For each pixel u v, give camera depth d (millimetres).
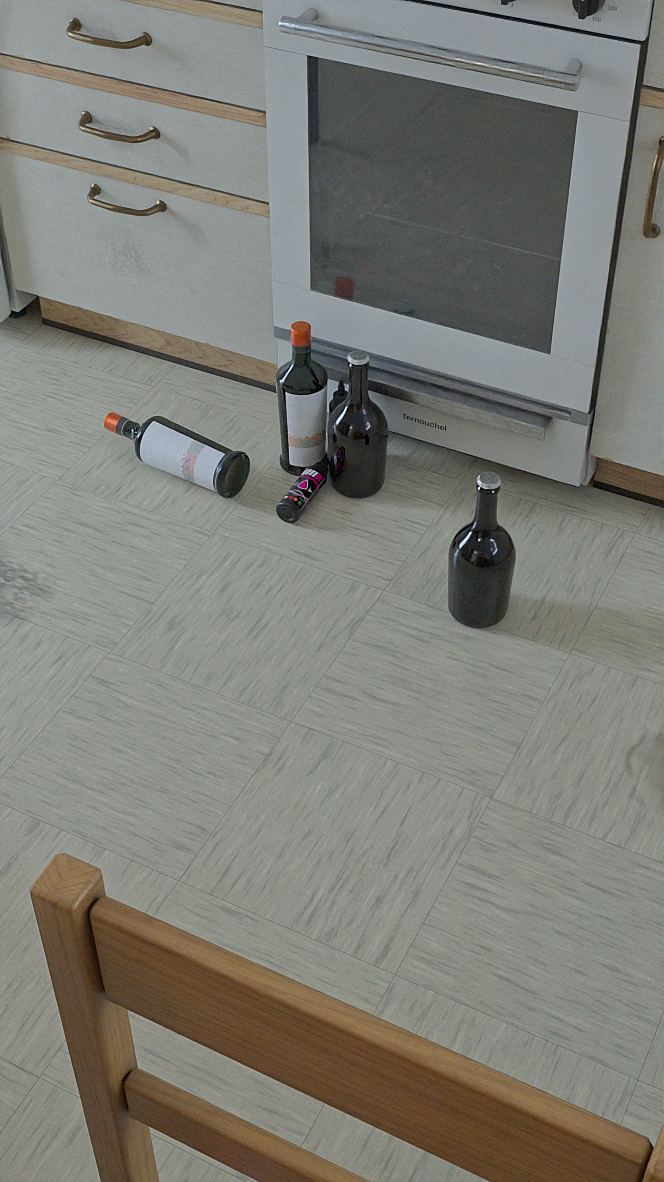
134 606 2197
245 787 1939
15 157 2455
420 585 2229
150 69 2217
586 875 1832
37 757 1978
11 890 1819
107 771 1960
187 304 2481
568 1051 1654
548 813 1905
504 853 1858
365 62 2019
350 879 1829
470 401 2291
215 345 2510
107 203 2369
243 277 2387
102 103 2299
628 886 1820
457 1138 749
